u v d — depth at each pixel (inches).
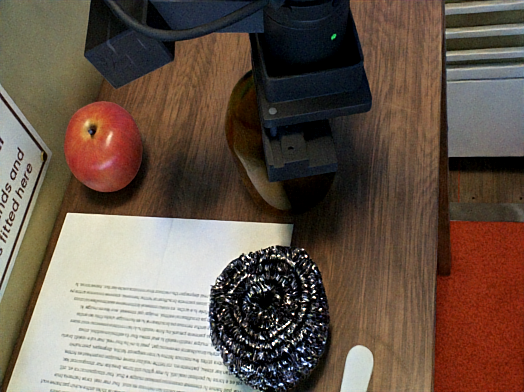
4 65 20.26
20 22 20.98
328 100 15.97
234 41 24.63
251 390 17.87
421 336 17.37
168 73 24.75
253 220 20.55
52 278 21.52
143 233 21.41
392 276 18.41
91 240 21.85
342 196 20.10
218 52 24.58
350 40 16.59
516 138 51.44
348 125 21.34
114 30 15.00
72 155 20.92
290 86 15.67
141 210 21.93
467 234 54.40
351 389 15.26
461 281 52.60
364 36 23.01
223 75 23.93
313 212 20.10
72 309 20.72
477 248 53.58
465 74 47.17
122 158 20.90
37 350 20.33
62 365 19.84
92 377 19.37
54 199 22.77
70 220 22.51
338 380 17.40
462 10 42.83
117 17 15.17
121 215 22.06
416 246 18.65
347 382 15.33
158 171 22.56
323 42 15.56
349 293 18.51
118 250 21.35
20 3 20.97
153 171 22.62
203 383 18.34
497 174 56.26
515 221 53.75
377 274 18.56
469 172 57.07
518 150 52.50
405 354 17.25
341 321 18.17
